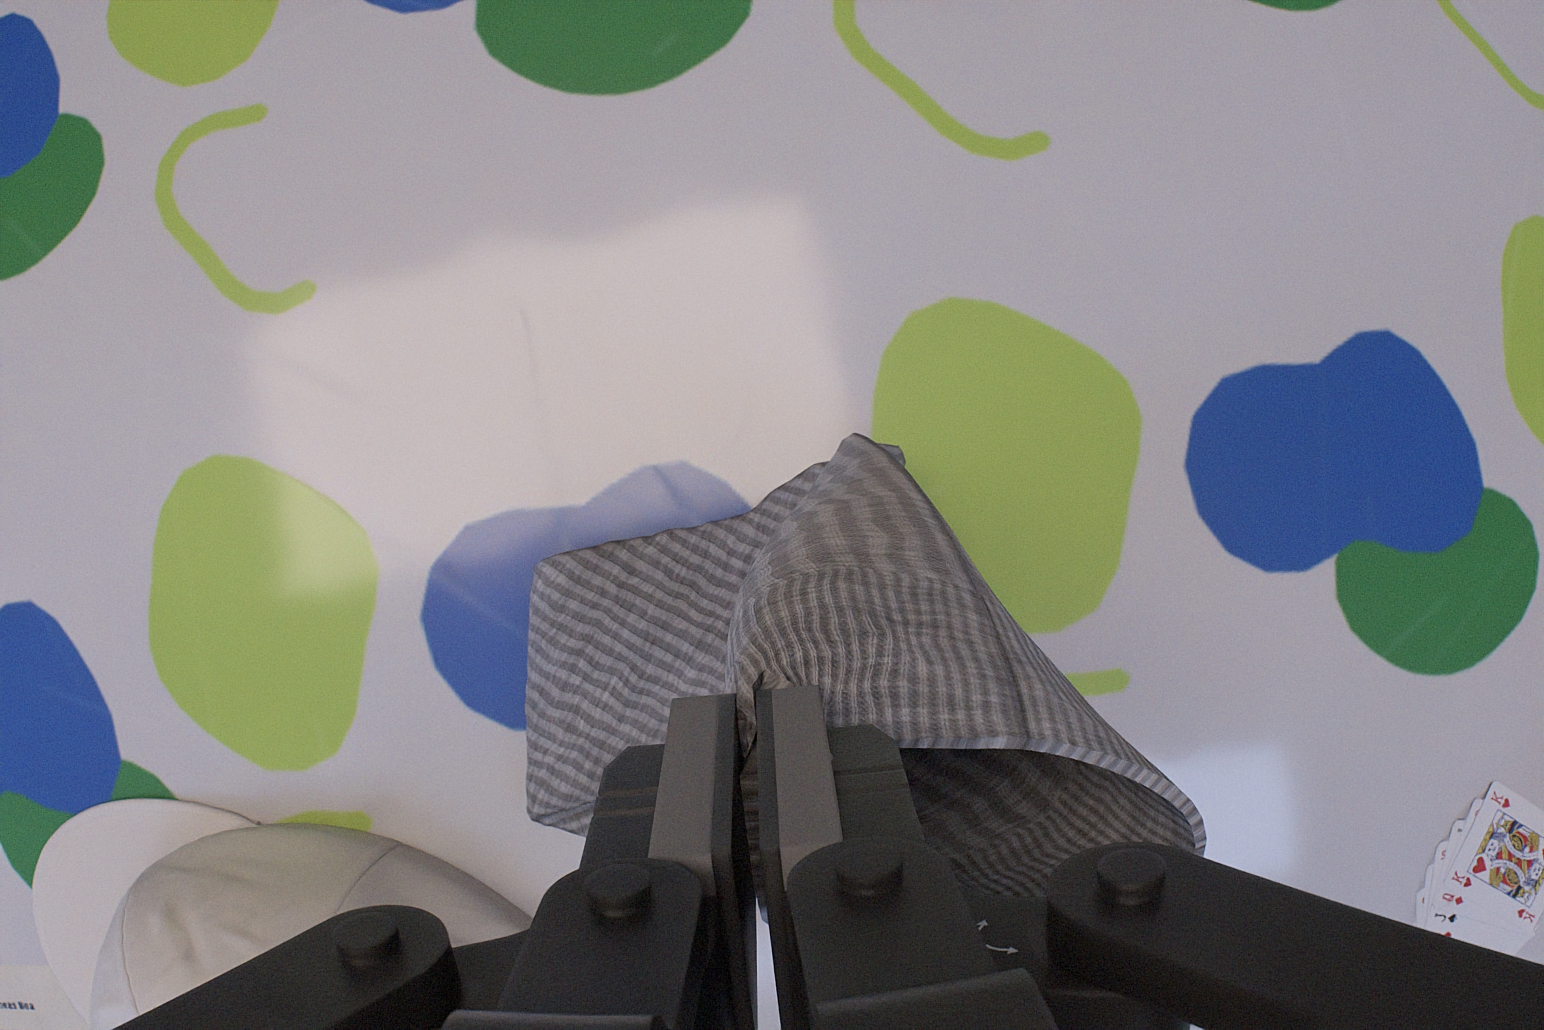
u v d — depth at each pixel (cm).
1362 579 39.4
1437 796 39.0
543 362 40.2
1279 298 39.9
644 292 40.3
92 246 40.7
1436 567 39.4
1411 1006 5.5
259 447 40.2
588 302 40.3
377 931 7.6
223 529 40.1
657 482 40.0
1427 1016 5.4
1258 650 39.4
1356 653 39.3
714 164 40.4
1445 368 39.7
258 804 39.6
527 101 40.7
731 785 10.1
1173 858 7.8
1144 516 39.7
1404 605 39.3
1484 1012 5.2
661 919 7.8
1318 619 39.4
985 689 13.7
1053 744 13.3
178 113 40.9
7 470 40.4
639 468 40.0
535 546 39.9
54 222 40.8
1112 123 40.3
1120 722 39.3
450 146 40.6
